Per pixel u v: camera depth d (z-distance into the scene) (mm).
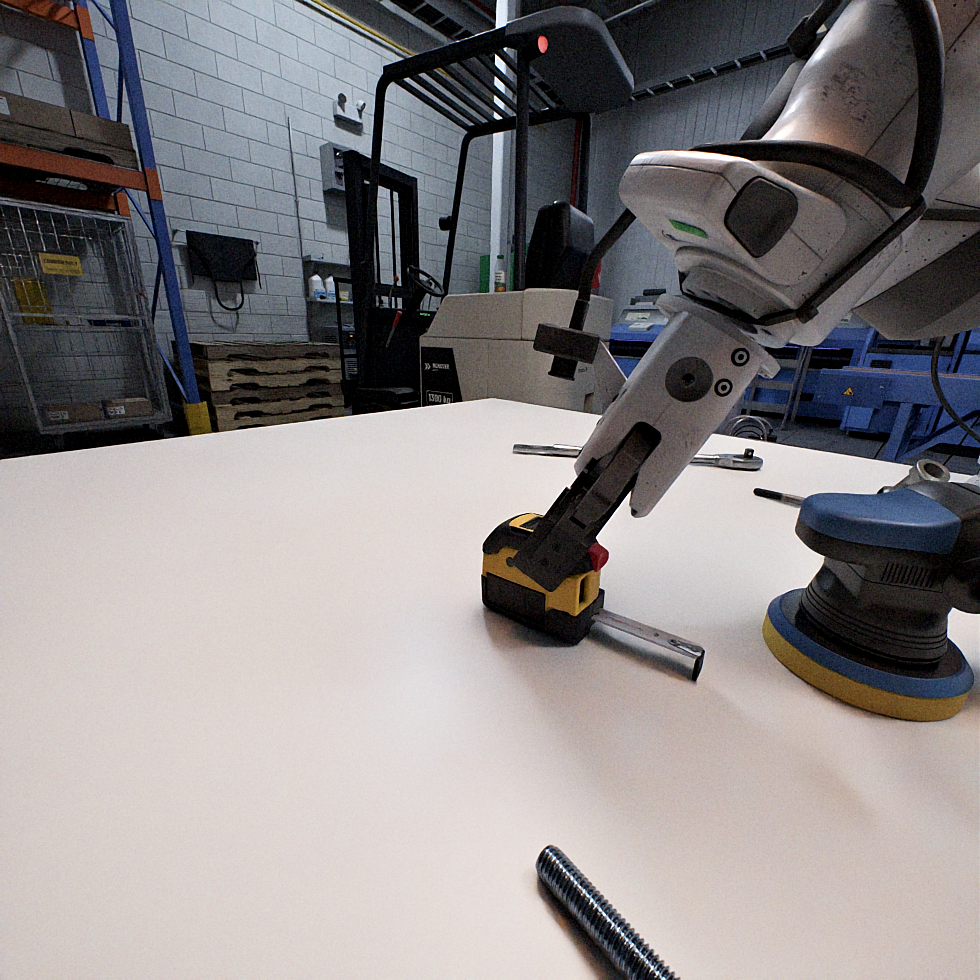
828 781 207
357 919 154
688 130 6791
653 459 224
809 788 204
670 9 6583
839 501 264
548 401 2601
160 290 4245
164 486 548
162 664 265
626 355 6976
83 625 296
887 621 246
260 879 164
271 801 191
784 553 426
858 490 614
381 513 489
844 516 246
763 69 6048
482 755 215
